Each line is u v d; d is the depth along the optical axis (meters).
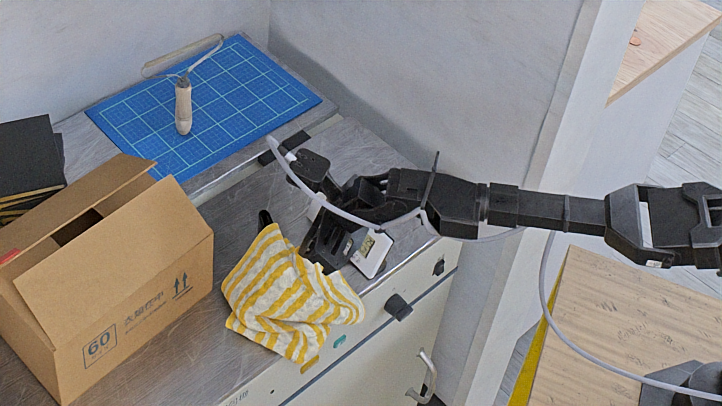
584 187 1.817
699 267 1.016
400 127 1.703
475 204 1.099
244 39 1.815
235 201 1.494
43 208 1.296
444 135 1.612
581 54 1.302
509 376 2.092
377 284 1.380
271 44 1.949
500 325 1.733
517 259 1.589
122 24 1.647
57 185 1.383
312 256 1.175
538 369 1.327
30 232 1.237
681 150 2.647
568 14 1.301
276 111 1.655
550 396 1.294
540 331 1.597
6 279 1.217
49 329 1.143
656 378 1.307
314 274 1.306
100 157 1.569
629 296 1.424
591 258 1.480
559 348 1.353
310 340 1.274
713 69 2.925
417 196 1.116
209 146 1.587
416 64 1.601
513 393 1.722
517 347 2.150
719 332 1.375
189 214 1.278
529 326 2.095
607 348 1.354
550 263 1.939
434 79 1.579
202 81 1.717
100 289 1.187
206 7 1.771
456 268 1.567
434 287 1.545
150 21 1.690
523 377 1.684
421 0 1.531
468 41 1.479
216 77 1.726
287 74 1.734
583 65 1.317
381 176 1.178
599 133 1.702
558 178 1.507
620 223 1.051
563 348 1.353
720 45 3.019
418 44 1.578
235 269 1.339
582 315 1.397
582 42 1.292
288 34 1.883
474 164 1.578
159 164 1.553
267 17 1.913
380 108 1.730
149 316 1.263
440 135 1.621
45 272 1.174
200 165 1.552
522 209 1.091
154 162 1.316
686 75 1.878
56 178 1.391
